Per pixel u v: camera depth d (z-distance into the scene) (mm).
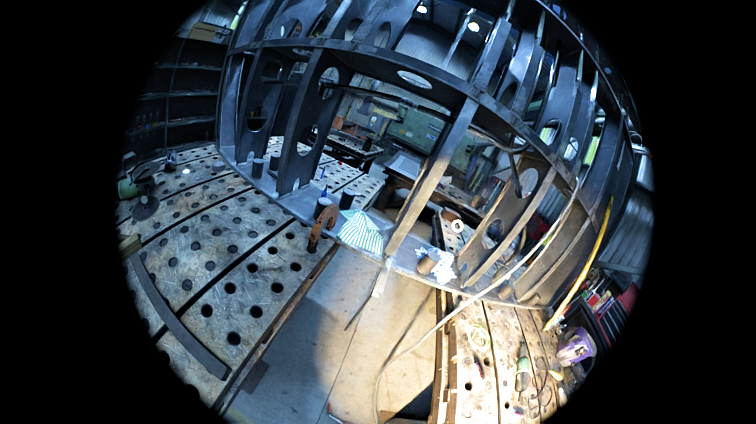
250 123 2248
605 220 509
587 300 1007
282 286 495
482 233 941
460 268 999
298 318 997
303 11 549
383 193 3031
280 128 2735
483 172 7393
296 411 371
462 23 4096
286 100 2508
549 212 3107
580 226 609
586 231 650
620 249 799
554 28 243
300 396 483
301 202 929
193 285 270
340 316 1180
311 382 609
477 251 901
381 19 469
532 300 872
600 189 484
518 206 702
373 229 1002
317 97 724
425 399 678
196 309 224
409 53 6150
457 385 346
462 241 1471
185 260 301
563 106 458
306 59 812
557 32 251
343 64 725
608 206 499
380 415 509
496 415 183
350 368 811
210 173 715
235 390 135
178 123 809
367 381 752
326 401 522
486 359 473
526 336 615
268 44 520
